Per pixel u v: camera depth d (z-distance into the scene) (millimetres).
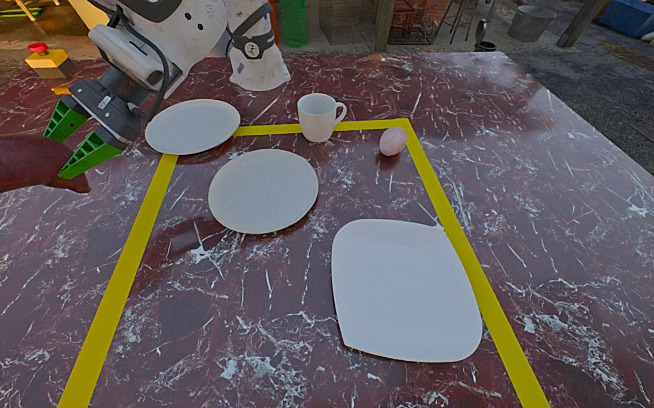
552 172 570
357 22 3632
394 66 860
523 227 476
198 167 540
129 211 466
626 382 332
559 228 477
